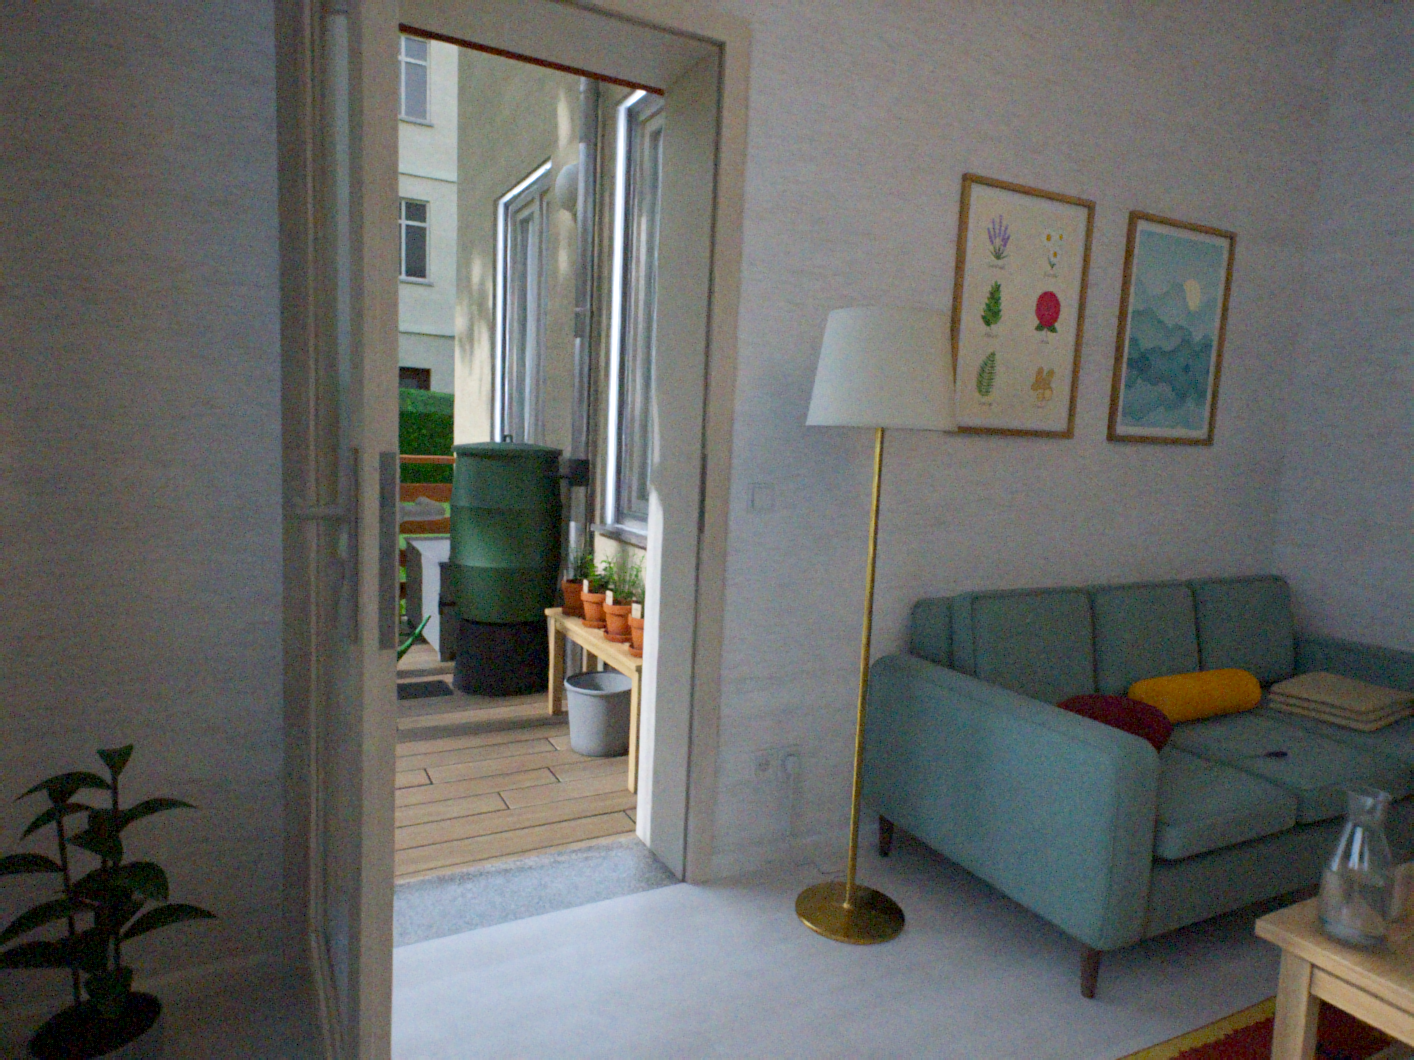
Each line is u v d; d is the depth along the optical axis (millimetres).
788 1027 1848
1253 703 2705
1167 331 3044
